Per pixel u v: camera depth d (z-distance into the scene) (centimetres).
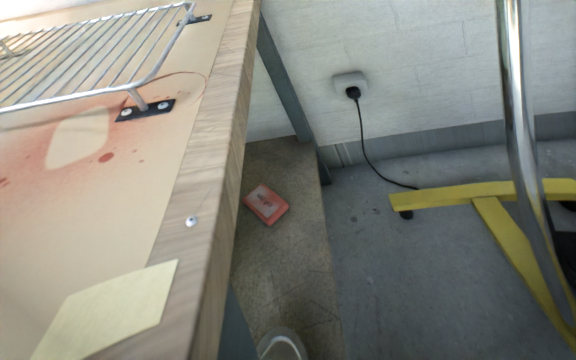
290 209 90.6
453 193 102.1
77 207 30.9
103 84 49.7
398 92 110.5
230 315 33.0
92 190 32.1
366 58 104.1
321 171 116.9
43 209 31.8
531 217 68.8
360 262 98.7
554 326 84.0
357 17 97.3
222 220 27.5
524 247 90.2
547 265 73.9
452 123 117.3
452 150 123.1
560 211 102.5
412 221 104.7
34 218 31.3
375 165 123.6
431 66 106.0
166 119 39.2
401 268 96.3
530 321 88.6
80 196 31.9
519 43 50.2
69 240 28.6
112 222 28.8
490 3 96.1
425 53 103.6
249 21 60.1
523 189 65.7
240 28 57.9
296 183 97.1
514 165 63.8
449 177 114.4
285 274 78.9
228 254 27.2
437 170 117.3
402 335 88.8
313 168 100.5
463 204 106.4
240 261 82.9
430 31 100.0
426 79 108.3
